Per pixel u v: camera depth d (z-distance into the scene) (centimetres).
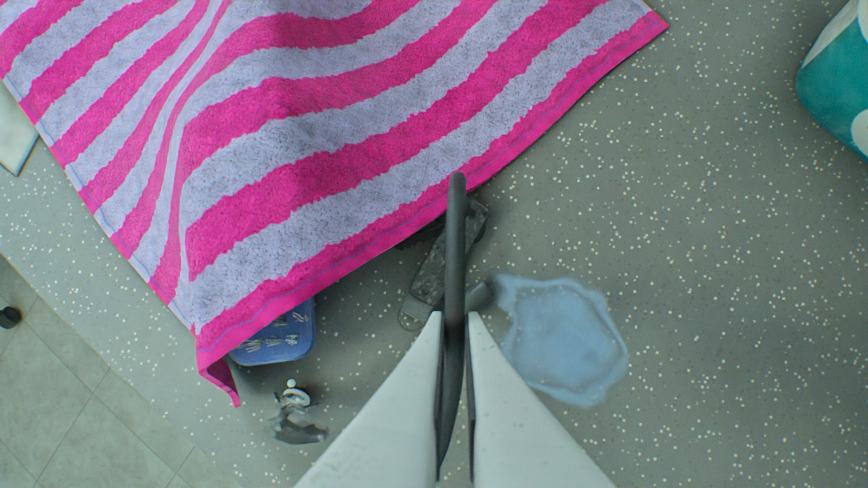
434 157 30.7
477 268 30.9
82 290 32.4
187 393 30.8
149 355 31.4
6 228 33.5
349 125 28.1
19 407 123.6
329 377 30.5
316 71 28.3
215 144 23.6
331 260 24.2
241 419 30.4
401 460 10.0
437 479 12.3
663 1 33.0
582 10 31.4
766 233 30.1
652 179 31.1
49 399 123.4
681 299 29.9
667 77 32.1
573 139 31.8
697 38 32.4
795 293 29.4
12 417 123.2
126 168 32.6
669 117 31.7
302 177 24.4
